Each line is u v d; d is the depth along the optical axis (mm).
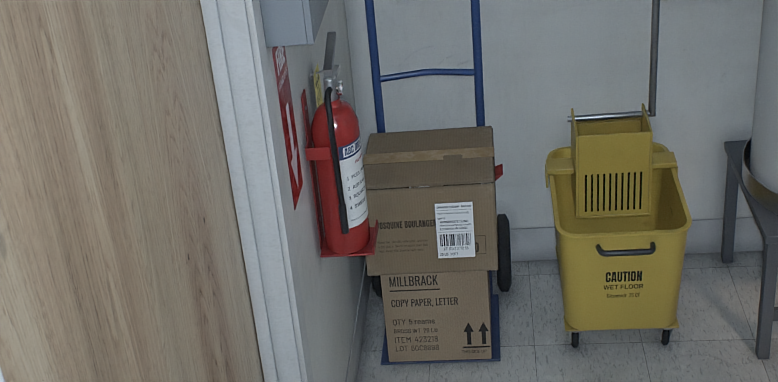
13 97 992
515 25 2683
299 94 2039
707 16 2623
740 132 2754
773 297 2442
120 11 1279
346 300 2540
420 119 2830
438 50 2735
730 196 2780
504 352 2654
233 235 1766
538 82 2747
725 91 2707
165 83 1438
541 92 2759
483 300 2551
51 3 1084
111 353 1208
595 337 2663
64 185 1097
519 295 2854
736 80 2691
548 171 2661
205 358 1577
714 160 2798
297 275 1899
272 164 1752
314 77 2142
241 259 1813
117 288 1233
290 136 1926
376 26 2722
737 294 2747
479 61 2529
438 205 2402
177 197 1471
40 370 1027
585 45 2688
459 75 2761
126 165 1277
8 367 963
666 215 2670
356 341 2658
